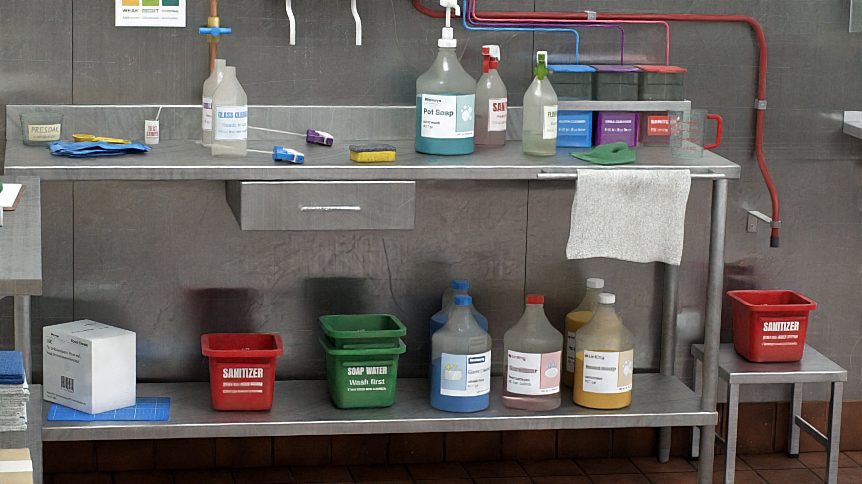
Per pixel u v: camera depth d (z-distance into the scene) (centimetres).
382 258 579.4
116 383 541.1
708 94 587.4
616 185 531.2
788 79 590.7
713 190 546.6
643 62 582.4
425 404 556.6
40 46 552.7
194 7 557.9
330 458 587.0
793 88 591.5
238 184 527.9
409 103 572.9
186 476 573.6
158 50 558.3
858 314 607.4
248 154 539.3
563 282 589.9
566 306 591.3
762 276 600.1
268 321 577.0
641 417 552.9
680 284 596.1
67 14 552.4
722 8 583.6
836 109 594.9
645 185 532.7
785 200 597.2
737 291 588.1
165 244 568.1
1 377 447.7
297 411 546.5
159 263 568.7
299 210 524.5
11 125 552.6
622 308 594.4
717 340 553.0
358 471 582.3
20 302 518.6
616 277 592.4
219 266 571.8
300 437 584.0
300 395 562.2
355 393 548.4
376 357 547.1
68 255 564.0
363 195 526.6
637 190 533.4
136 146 534.0
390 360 547.7
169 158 529.2
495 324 588.6
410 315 583.8
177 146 549.8
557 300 590.6
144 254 567.6
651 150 565.5
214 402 543.5
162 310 571.2
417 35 569.8
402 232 579.1
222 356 538.3
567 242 588.0
